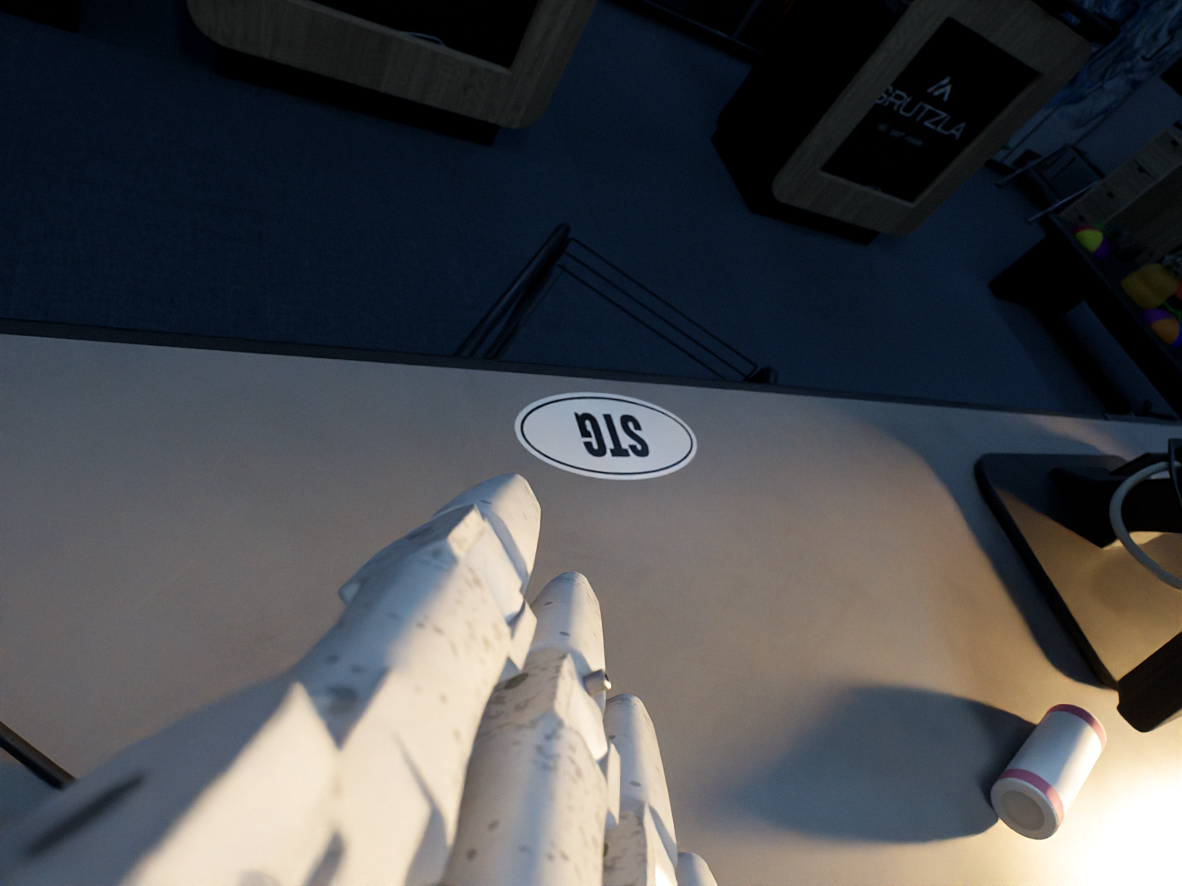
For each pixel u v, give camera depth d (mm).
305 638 224
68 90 1557
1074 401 3509
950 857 299
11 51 1543
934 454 486
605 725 103
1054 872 323
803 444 416
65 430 224
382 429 281
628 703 109
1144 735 419
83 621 198
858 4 2469
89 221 1399
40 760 175
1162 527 477
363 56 1805
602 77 2947
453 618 54
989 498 481
